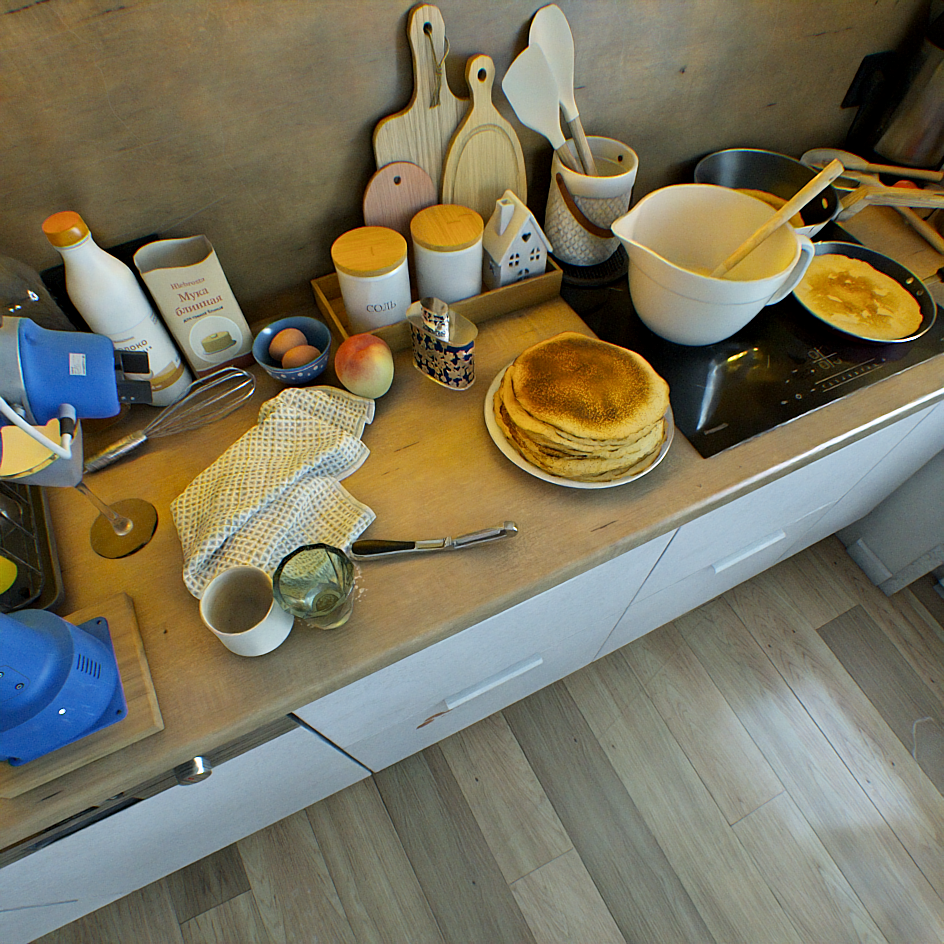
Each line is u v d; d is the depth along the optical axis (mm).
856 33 843
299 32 553
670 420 713
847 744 1435
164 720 571
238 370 778
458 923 1268
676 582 1083
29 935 1058
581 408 668
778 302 843
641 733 1453
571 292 846
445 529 668
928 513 1395
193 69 539
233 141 611
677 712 1476
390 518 675
